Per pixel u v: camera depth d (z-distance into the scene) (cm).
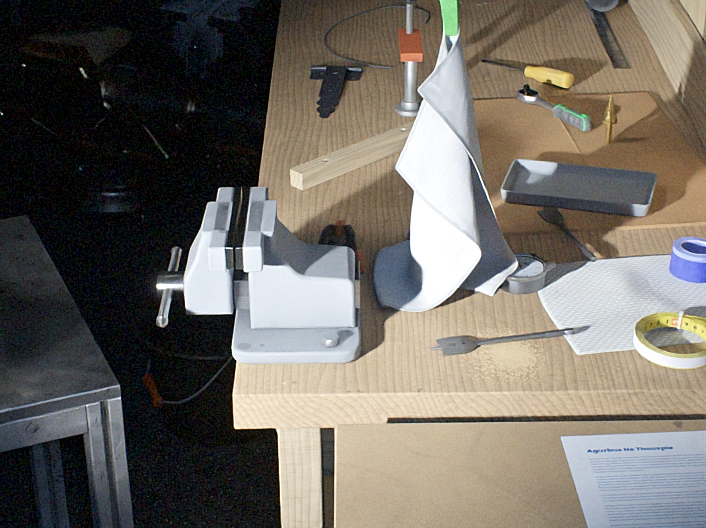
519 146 200.4
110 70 380.7
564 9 252.1
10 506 282.0
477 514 131.0
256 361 152.8
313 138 204.5
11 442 167.0
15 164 421.0
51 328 180.4
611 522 129.7
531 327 159.3
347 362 153.4
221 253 148.8
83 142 387.3
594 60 230.4
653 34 234.3
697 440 140.5
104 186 386.6
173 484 287.8
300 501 159.0
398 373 151.5
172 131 378.3
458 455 138.8
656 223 179.8
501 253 166.4
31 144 433.4
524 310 162.5
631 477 135.5
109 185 387.2
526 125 206.8
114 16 534.1
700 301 163.7
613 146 200.2
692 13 215.8
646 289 165.8
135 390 317.3
